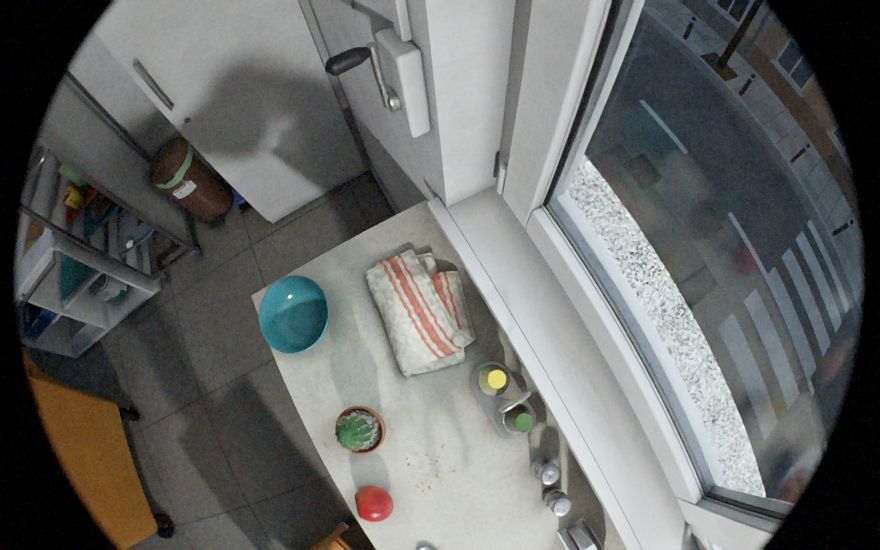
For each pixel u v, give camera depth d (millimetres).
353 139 1608
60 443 832
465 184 638
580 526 600
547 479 566
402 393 712
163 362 1666
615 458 534
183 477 1468
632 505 503
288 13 893
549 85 328
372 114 939
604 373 580
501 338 733
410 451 677
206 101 1003
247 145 1292
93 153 1002
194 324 1721
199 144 1137
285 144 1409
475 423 687
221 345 1680
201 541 1349
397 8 314
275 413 1570
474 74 400
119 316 1658
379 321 757
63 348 1491
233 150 1269
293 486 1461
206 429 1551
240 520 1401
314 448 1516
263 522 1401
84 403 1128
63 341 1515
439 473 661
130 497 1132
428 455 673
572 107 335
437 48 338
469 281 771
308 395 719
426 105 445
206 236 1871
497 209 677
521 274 639
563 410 567
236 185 1442
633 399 496
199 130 1085
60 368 1678
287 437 1534
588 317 533
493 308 625
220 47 860
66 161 793
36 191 832
